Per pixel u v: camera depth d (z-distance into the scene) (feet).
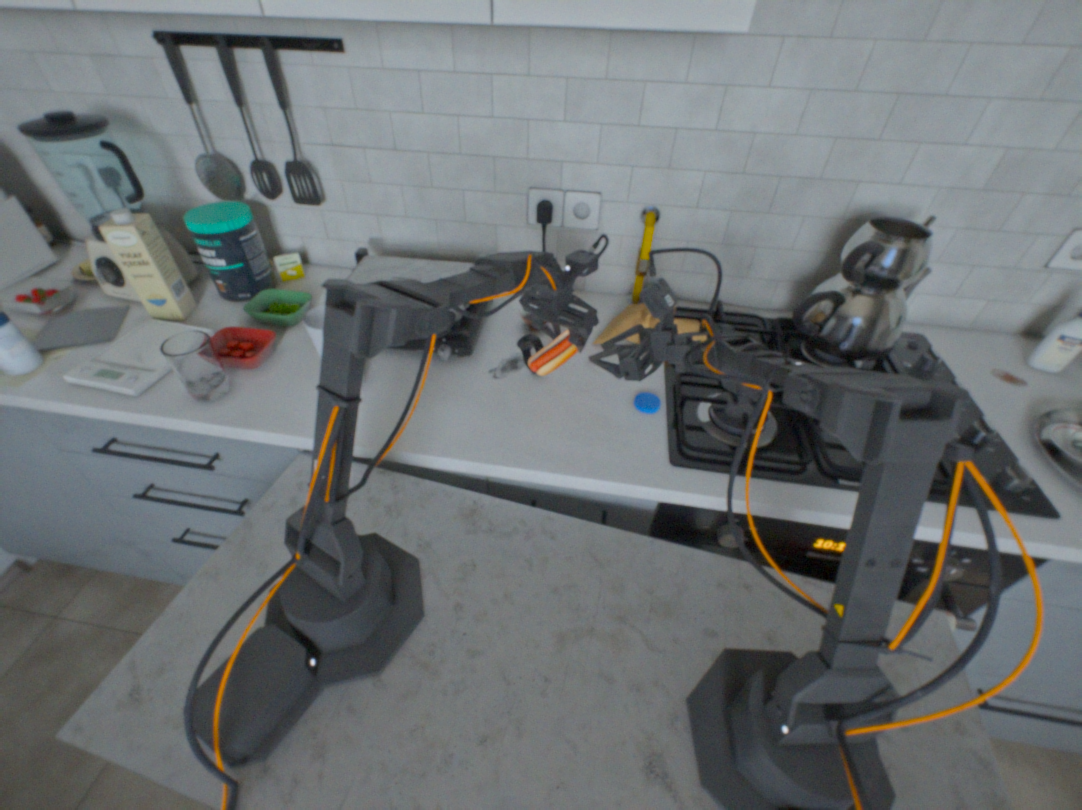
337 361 1.568
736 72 2.908
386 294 1.666
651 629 2.123
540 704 1.903
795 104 2.963
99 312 3.647
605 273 3.913
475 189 3.641
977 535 2.355
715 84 2.964
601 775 1.739
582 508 2.851
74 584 5.181
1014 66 2.681
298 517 1.835
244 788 1.698
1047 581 2.579
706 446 2.731
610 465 2.643
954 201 3.161
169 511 3.793
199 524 3.855
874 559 1.310
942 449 1.208
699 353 2.432
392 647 2.024
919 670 2.015
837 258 3.526
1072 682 3.205
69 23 3.356
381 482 2.696
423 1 2.089
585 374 3.223
